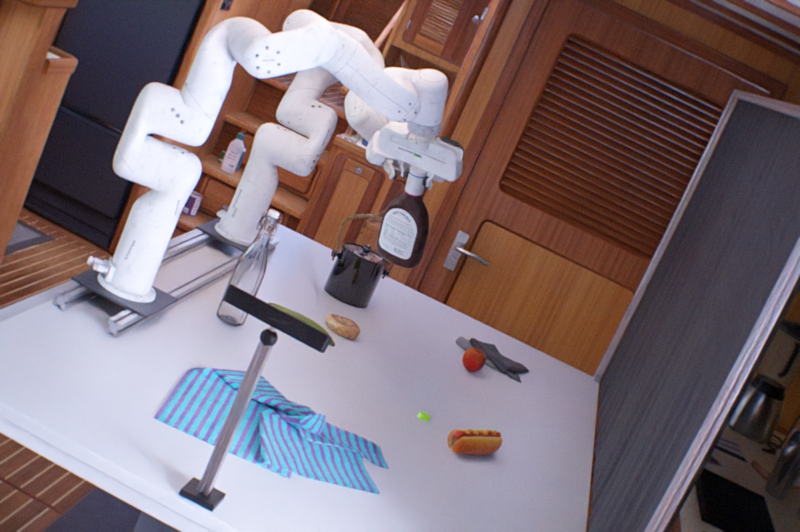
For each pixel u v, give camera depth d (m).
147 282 2.439
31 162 4.687
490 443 2.547
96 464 1.838
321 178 5.633
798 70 3.741
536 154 3.945
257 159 3.097
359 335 2.977
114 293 2.407
